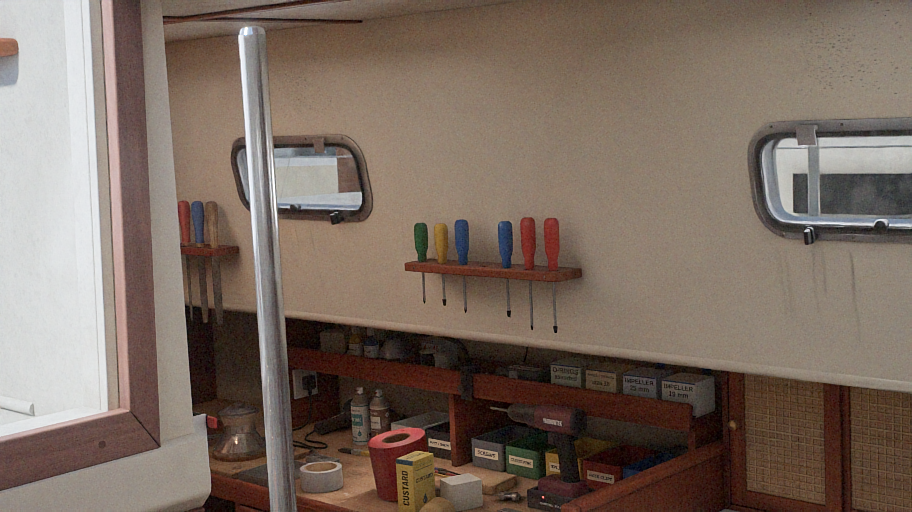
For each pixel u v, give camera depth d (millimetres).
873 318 2077
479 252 2627
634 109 2258
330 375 3736
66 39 1650
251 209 1489
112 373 1658
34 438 1535
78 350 1808
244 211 3119
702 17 2110
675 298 2330
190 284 3247
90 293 1661
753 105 2099
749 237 2184
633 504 2457
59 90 1758
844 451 2510
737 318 2253
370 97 2696
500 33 2406
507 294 2517
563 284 2501
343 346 3586
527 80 2399
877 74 1943
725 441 2677
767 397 2604
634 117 2263
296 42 2797
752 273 2203
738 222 2189
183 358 1709
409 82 2606
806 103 2035
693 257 2275
